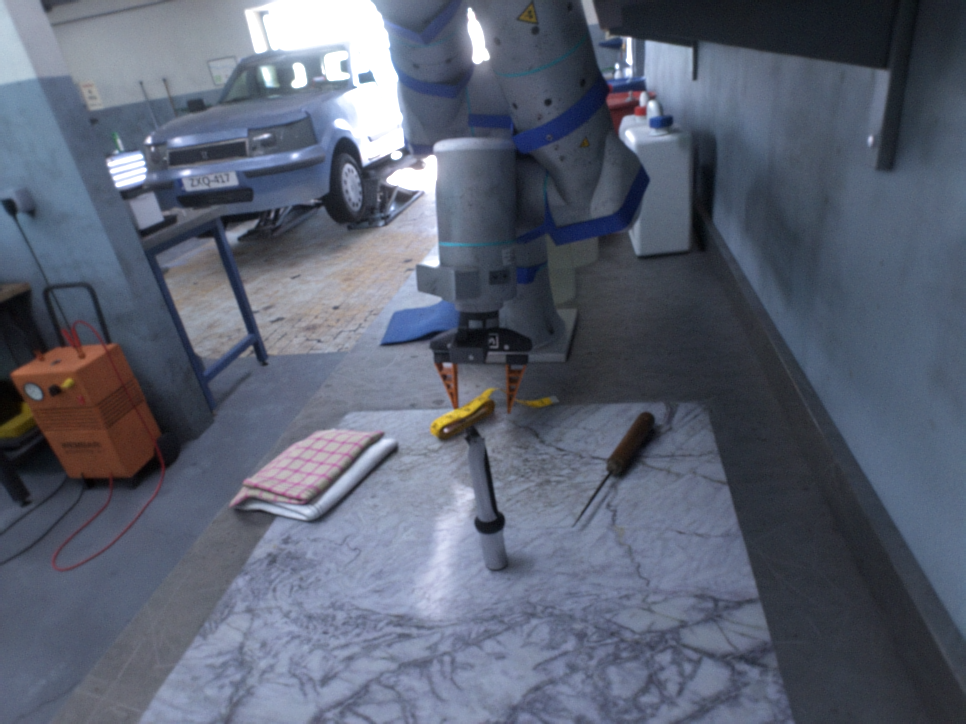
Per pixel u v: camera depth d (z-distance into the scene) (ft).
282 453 2.692
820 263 2.088
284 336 12.184
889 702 1.388
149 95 29.232
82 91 7.621
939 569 1.387
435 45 2.198
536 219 2.486
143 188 8.501
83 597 6.328
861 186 1.718
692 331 3.204
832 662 1.492
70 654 5.672
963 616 1.297
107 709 1.674
